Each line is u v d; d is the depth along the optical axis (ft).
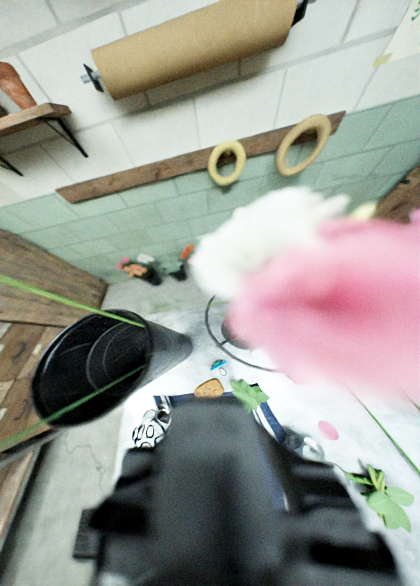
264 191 3.143
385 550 0.213
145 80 1.539
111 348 0.803
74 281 4.587
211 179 2.798
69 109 1.803
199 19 1.279
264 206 0.257
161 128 2.080
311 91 1.912
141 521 0.265
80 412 0.430
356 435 0.830
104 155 2.291
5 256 3.147
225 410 0.225
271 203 0.247
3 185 2.517
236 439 0.196
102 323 0.685
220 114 2.017
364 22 1.519
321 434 0.850
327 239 0.260
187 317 1.521
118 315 0.660
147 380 0.497
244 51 1.457
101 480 2.719
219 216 3.632
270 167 2.715
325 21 1.492
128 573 0.239
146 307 5.119
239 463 0.180
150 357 0.451
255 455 0.183
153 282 5.284
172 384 1.163
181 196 3.049
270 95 1.908
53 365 0.537
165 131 2.113
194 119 2.034
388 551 0.208
